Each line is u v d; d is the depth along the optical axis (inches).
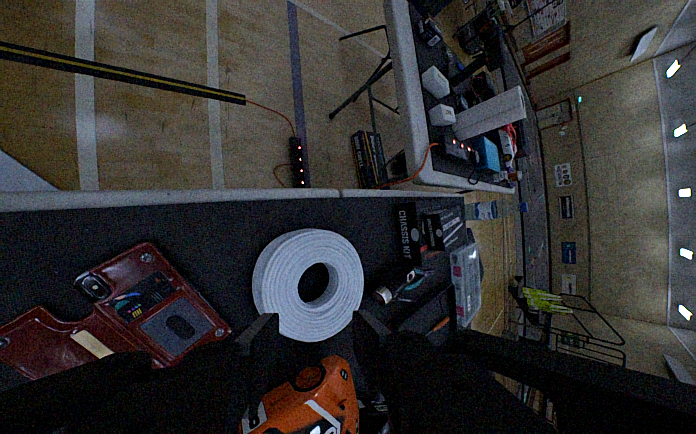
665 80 327.36
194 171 29.61
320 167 45.31
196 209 8.44
